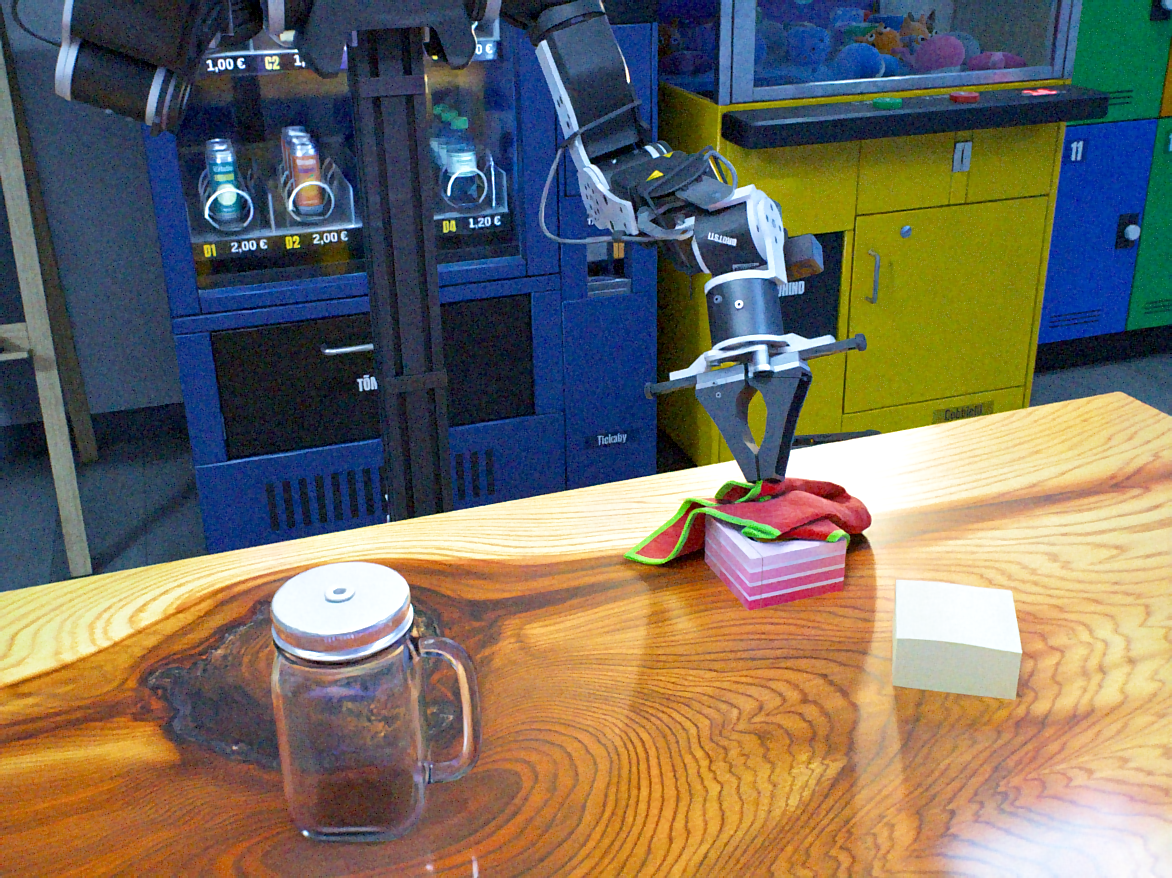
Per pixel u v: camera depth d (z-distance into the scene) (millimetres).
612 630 873
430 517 1031
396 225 1180
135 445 3027
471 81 2737
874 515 1022
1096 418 1194
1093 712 780
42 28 2668
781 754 748
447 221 2468
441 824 698
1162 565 942
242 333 2211
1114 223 3194
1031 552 963
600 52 1137
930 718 777
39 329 2361
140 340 2977
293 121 2759
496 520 1025
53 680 830
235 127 2724
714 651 848
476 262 2327
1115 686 805
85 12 831
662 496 1059
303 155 2361
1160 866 660
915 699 795
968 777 727
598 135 1167
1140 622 872
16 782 736
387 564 962
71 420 2870
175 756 756
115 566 2494
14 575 2468
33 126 2732
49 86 2714
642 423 2541
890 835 684
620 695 804
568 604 905
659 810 705
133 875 666
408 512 1305
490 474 2471
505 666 836
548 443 2488
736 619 884
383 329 1213
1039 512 1022
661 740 762
